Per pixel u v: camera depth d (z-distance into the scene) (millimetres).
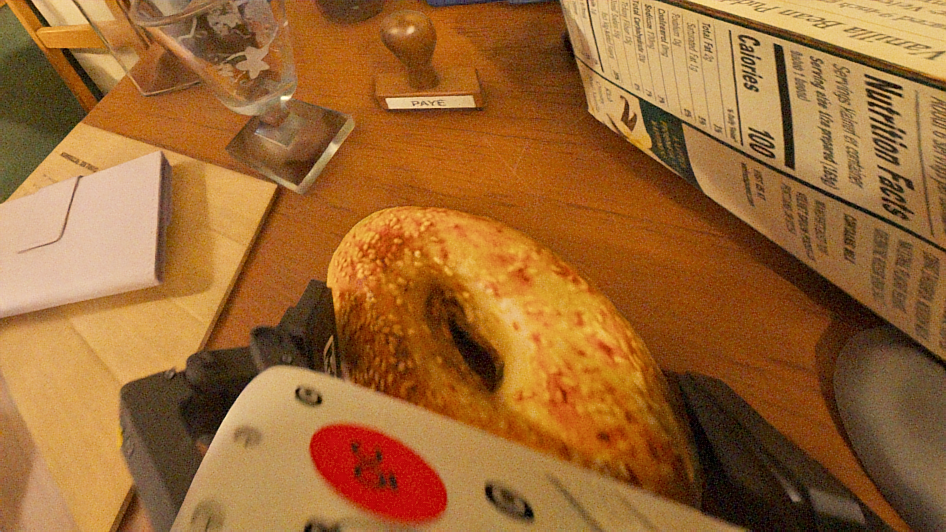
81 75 1069
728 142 114
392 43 205
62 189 291
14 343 226
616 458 89
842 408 95
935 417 86
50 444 173
